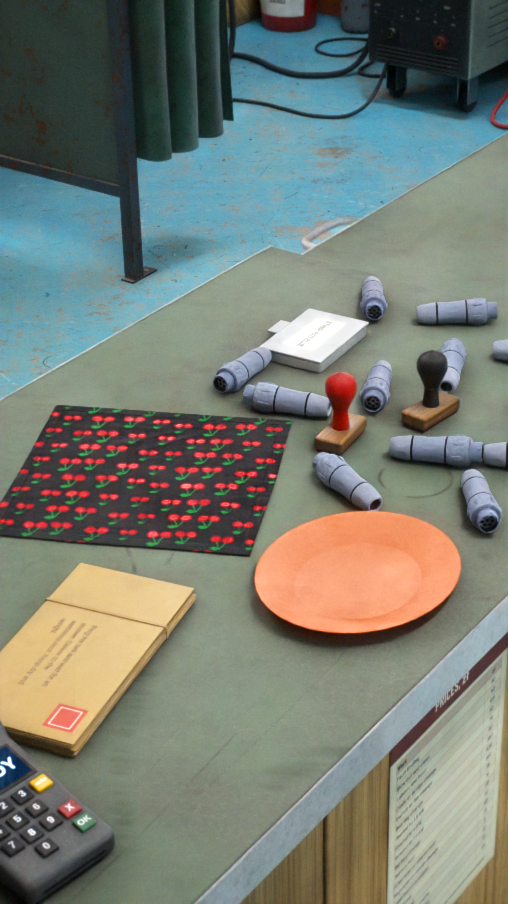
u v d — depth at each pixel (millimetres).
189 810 1221
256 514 1563
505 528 1536
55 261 4459
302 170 5000
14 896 1150
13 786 1194
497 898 1794
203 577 1479
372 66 5861
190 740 1288
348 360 1834
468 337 1876
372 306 1911
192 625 1417
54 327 4111
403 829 1519
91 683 1331
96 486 1614
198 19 4197
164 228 4638
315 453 1662
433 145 5159
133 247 4284
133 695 1338
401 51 5360
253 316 1936
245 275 2036
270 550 1485
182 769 1260
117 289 4296
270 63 5850
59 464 1651
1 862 1143
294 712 1314
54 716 1296
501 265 2068
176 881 1159
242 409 1744
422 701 1354
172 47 4131
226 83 4414
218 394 1773
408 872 1558
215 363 1836
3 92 4350
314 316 1896
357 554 1497
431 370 1673
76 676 1339
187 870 1168
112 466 1646
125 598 1431
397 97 5553
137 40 4061
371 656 1374
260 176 4965
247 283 2016
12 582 1479
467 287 2015
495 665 1589
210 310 1953
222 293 1993
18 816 1170
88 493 1603
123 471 1637
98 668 1347
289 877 1364
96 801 1231
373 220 2203
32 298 4261
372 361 1831
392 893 1541
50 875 1139
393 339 1876
